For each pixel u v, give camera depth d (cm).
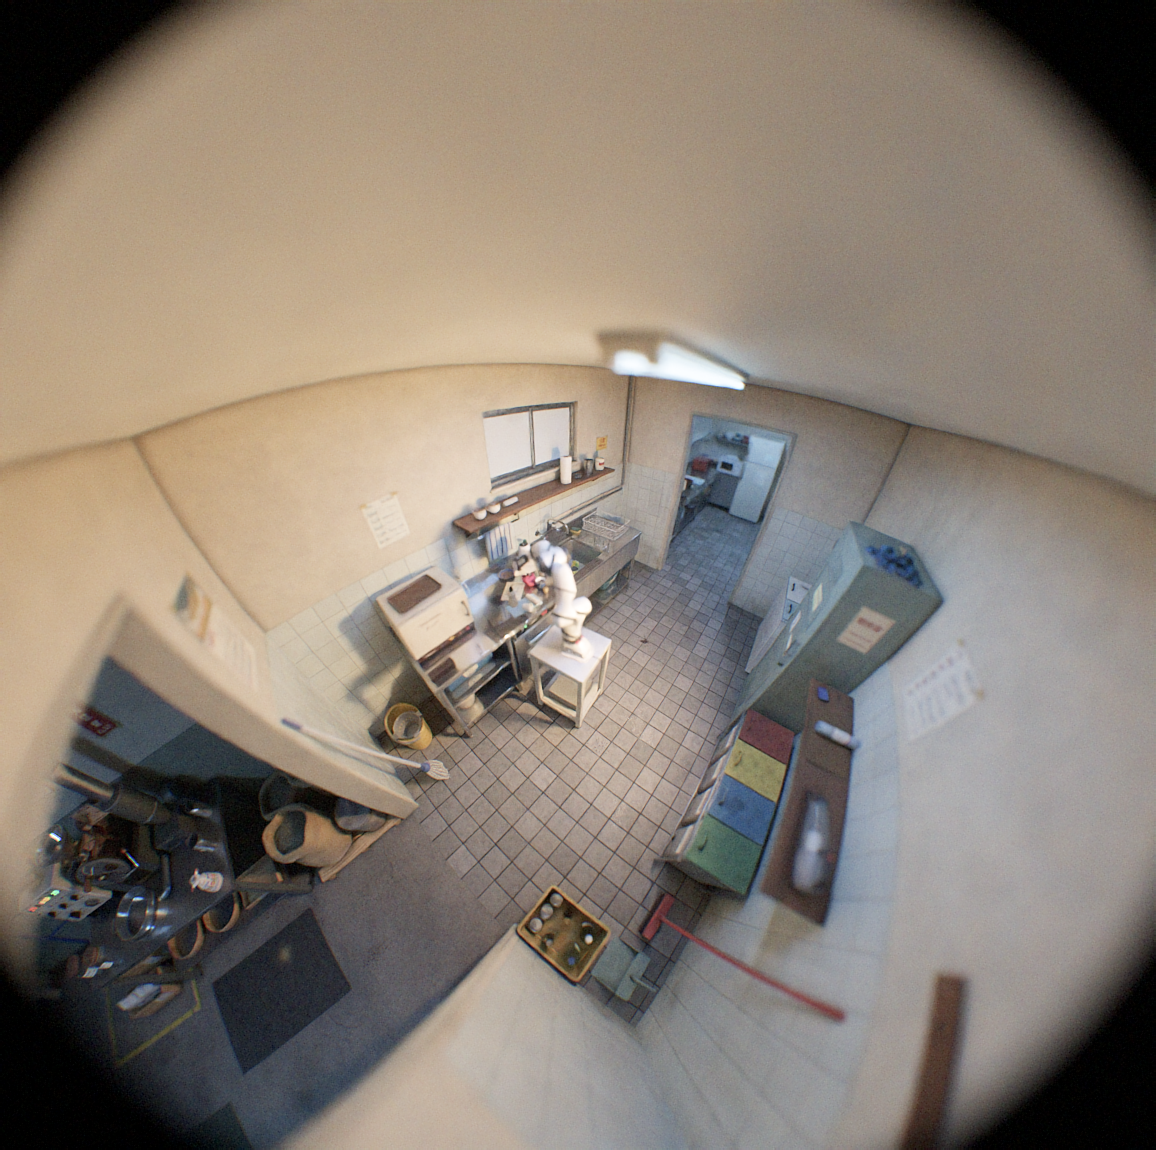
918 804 46.5
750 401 212.8
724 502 529.8
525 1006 47.3
